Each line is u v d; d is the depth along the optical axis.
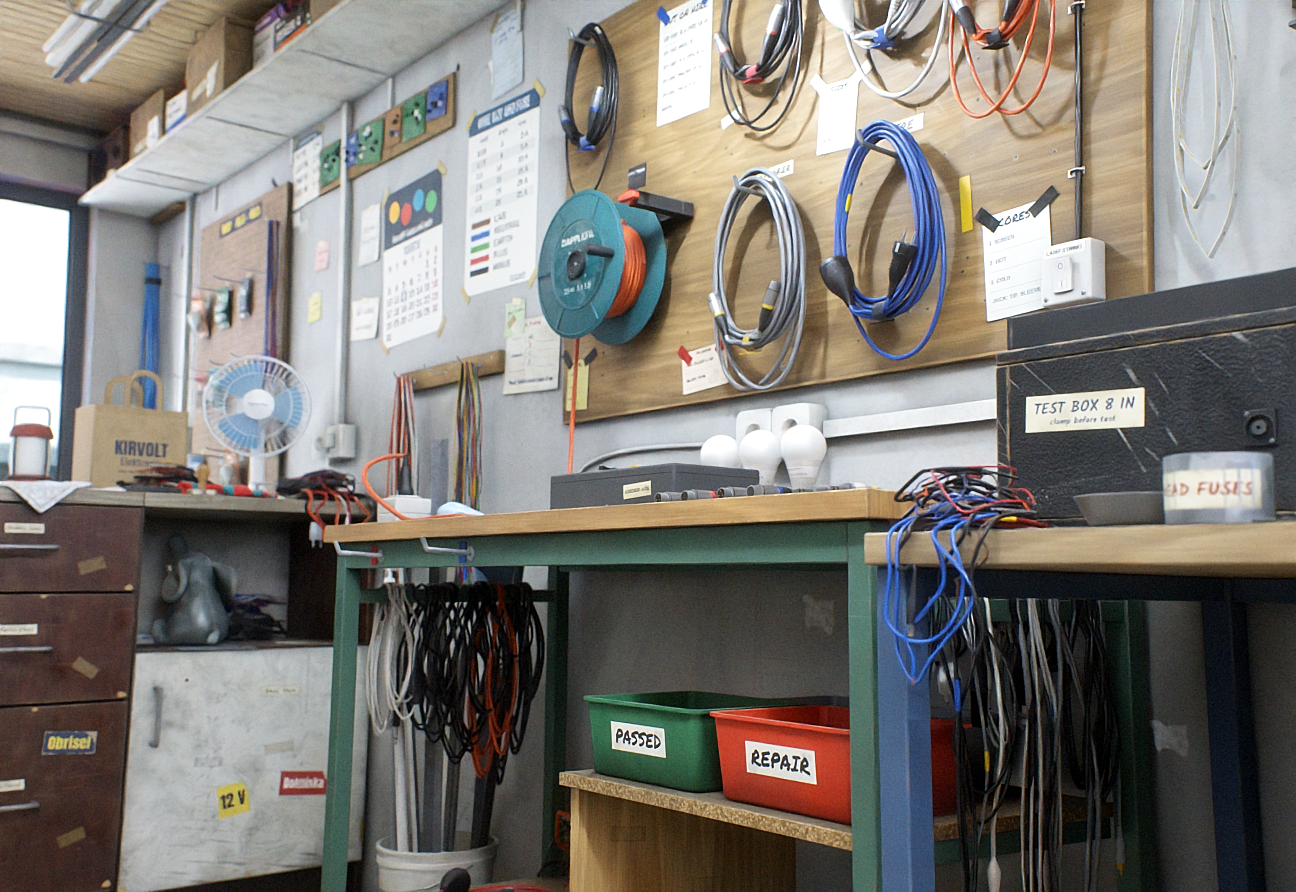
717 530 1.532
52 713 2.808
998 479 1.323
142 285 4.772
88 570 2.868
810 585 2.101
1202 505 0.981
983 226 1.861
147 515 3.339
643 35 2.535
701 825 1.884
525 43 2.909
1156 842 1.623
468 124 3.082
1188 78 1.632
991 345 1.837
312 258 3.740
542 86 2.843
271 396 3.464
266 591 3.618
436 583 2.526
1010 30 1.797
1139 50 1.699
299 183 3.837
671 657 2.362
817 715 1.670
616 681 2.485
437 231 3.169
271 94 3.556
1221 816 1.522
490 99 3.014
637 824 1.815
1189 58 1.631
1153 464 1.201
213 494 3.098
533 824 2.668
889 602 1.210
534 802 2.671
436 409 3.116
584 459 2.621
